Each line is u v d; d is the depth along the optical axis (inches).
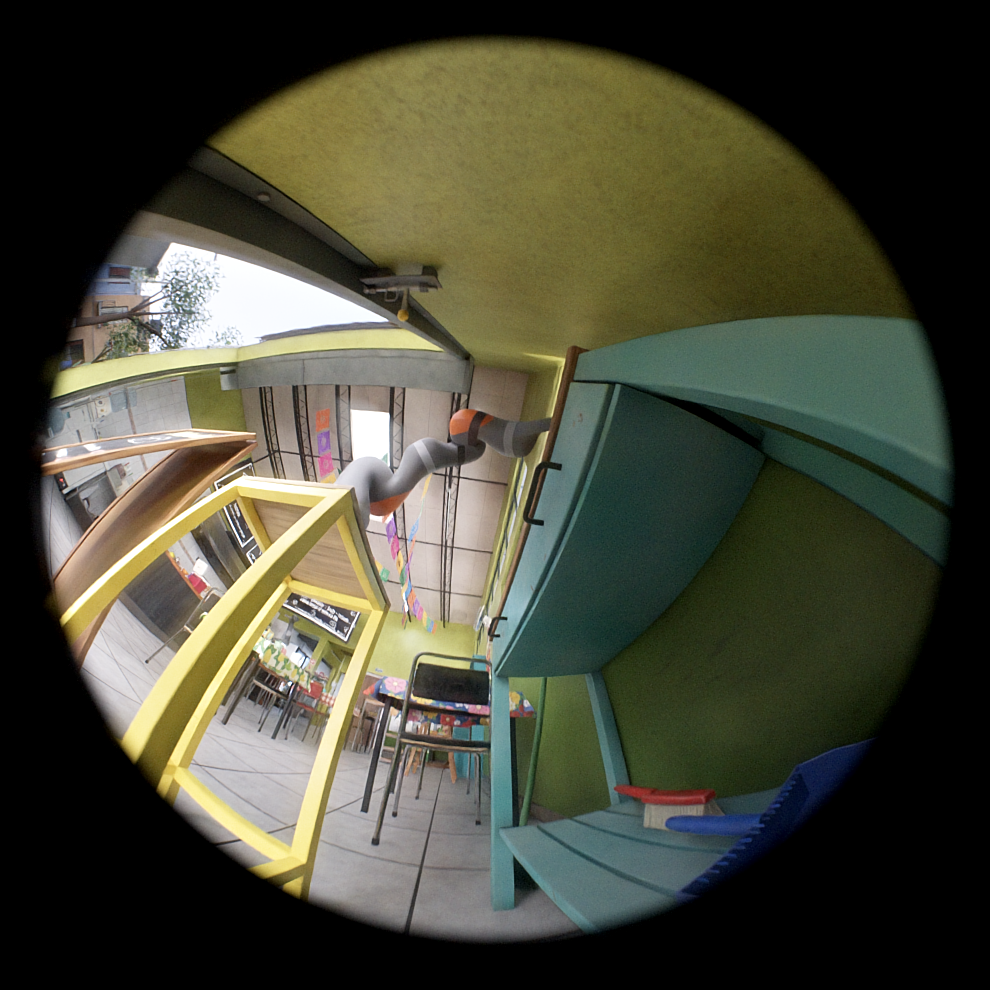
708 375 3.29
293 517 14.99
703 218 2.90
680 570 12.37
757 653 6.57
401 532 191.74
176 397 58.74
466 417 30.78
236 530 101.67
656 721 11.32
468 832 10.80
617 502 9.64
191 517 7.71
